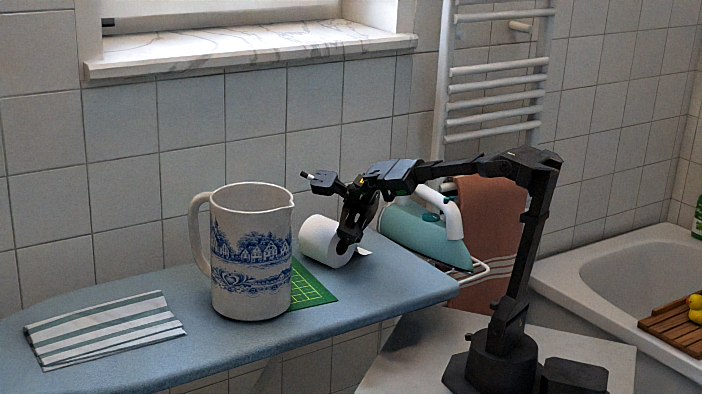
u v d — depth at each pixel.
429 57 2.047
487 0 1.957
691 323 2.186
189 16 1.908
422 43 2.019
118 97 1.626
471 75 2.148
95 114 1.611
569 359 1.647
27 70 1.510
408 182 1.514
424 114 2.099
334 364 2.211
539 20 2.223
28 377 1.340
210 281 1.675
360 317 1.577
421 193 1.868
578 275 2.477
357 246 1.860
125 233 1.733
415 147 2.119
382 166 1.579
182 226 1.805
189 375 1.388
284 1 1.982
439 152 2.048
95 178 1.655
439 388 1.535
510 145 2.321
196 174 1.783
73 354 1.398
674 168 2.835
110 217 1.701
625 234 2.774
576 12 2.296
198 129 1.750
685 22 2.598
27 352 1.406
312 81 1.874
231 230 1.457
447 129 2.162
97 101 1.605
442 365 1.607
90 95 1.593
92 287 1.628
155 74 1.630
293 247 1.840
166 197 1.760
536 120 2.207
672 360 2.093
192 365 1.396
